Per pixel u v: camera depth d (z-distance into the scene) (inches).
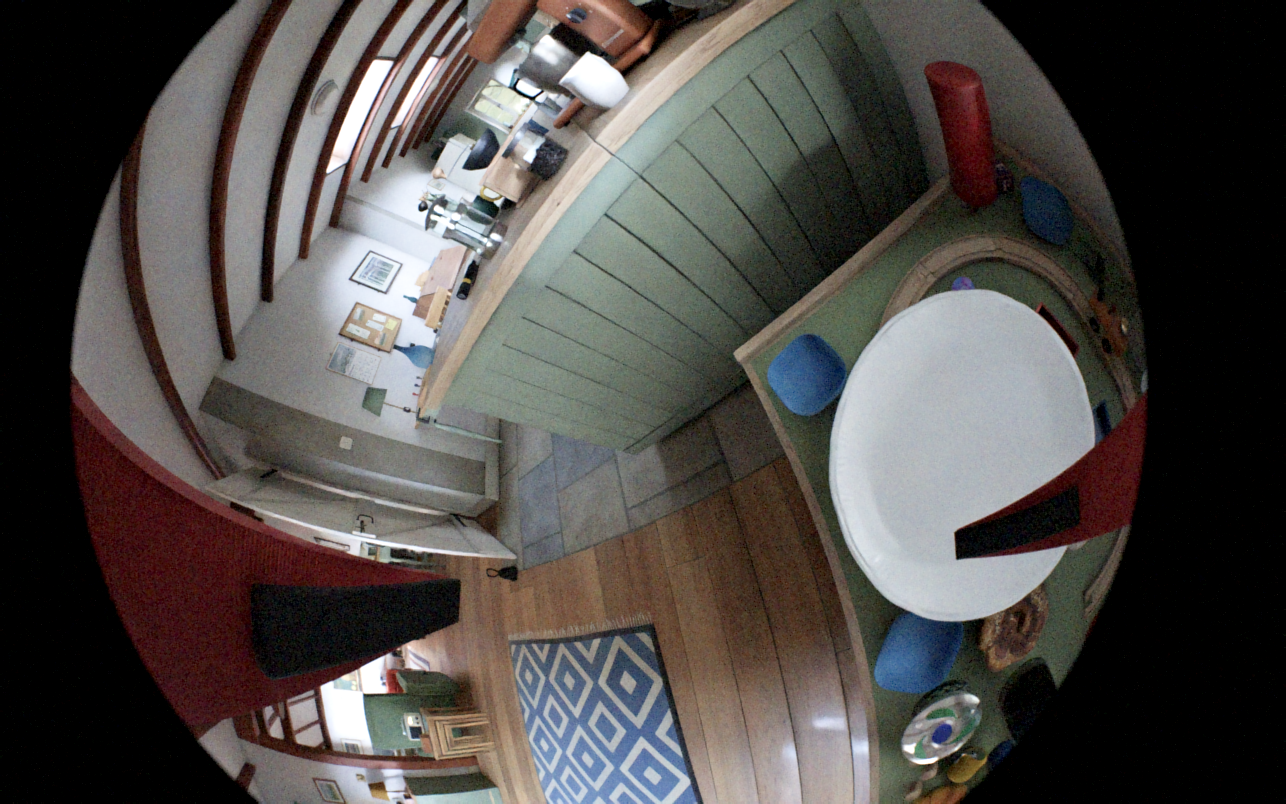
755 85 13.04
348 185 86.79
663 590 42.41
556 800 34.10
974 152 4.94
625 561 49.75
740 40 10.38
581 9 12.13
